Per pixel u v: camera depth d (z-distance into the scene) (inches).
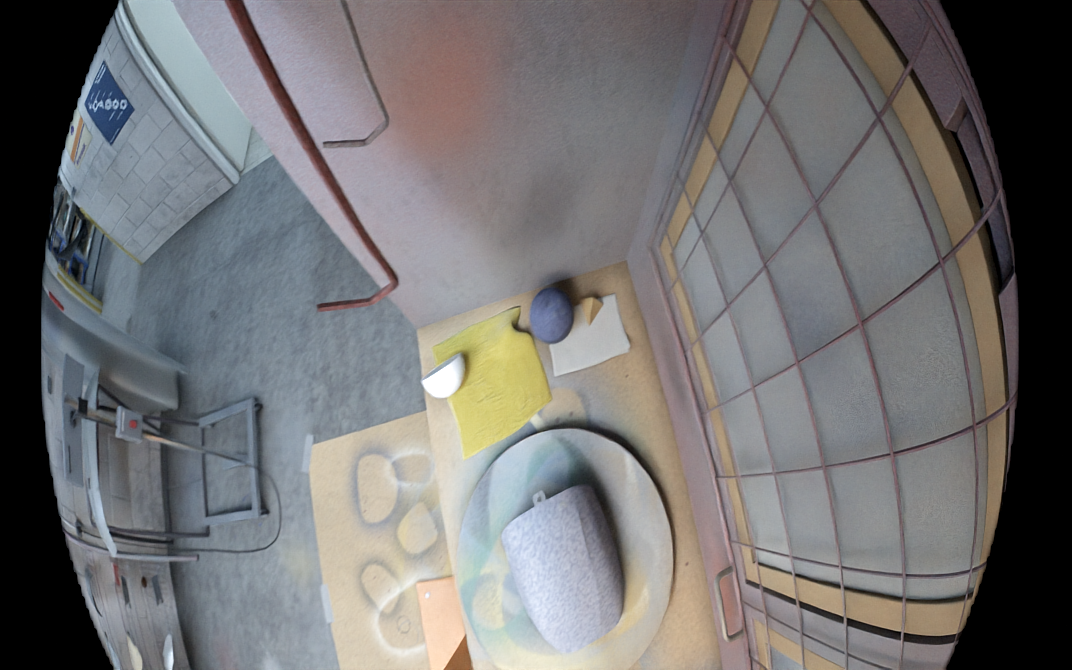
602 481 27.50
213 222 82.65
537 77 15.17
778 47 9.70
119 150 49.18
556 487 27.65
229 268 77.46
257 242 78.33
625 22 13.54
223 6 7.38
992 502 2.46
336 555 58.99
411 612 56.01
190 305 76.30
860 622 9.02
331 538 59.81
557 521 23.53
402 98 14.07
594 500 25.68
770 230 13.18
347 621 55.81
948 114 3.46
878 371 8.45
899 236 6.76
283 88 2.55
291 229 77.98
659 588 25.10
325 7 9.60
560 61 14.71
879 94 6.12
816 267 10.88
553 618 22.50
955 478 4.85
